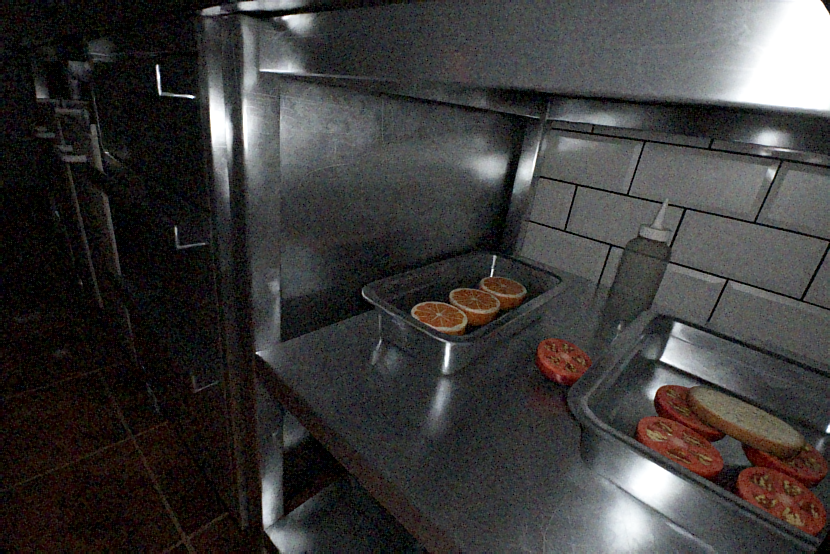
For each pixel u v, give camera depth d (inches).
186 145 17.37
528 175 32.62
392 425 14.91
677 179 27.72
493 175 31.90
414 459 13.56
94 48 24.60
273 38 12.94
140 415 39.53
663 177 28.27
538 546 11.20
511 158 33.07
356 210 22.42
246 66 13.59
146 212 19.44
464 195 29.84
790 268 24.60
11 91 97.98
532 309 19.96
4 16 91.03
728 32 5.51
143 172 23.85
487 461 13.84
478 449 14.31
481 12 7.93
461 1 8.18
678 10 5.84
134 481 32.94
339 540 22.93
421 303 21.12
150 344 31.03
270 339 18.47
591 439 13.50
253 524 23.60
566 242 34.11
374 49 10.07
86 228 42.64
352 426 14.62
